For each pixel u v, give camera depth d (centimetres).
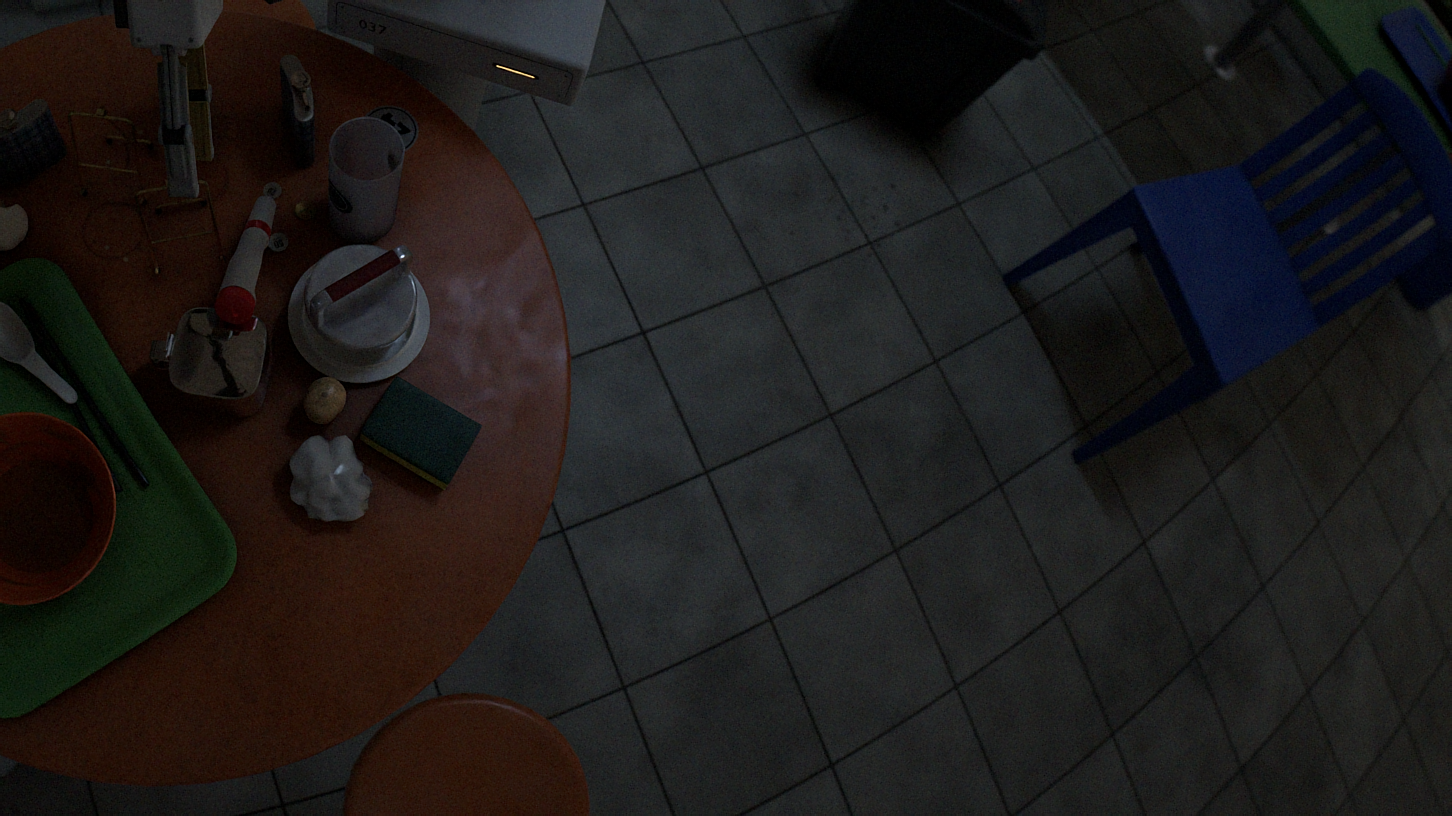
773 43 218.6
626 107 204.8
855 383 166.1
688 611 139.9
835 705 128.3
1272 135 208.4
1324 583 128.7
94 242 98.9
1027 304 176.5
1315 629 122.6
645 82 209.3
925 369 167.6
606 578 143.7
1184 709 118.2
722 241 185.1
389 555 80.7
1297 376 161.5
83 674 69.9
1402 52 127.7
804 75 213.0
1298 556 133.9
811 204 191.2
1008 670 129.0
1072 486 150.5
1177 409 129.8
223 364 84.7
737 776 121.7
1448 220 101.4
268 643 75.0
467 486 85.1
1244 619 127.5
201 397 83.5
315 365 90.8
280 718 70.8
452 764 91.2
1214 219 140.6
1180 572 136.4
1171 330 171.4
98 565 77.6
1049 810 111.0
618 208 189.1
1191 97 215.6
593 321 173.6
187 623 75.6
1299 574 131.2
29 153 99.7
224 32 117.6
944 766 119.3
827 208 190.7
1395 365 160.4
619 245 183.8
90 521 78.6
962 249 184.9
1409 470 141.6
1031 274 171.7
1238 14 239.1
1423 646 113.2
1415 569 125.5
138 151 106.3
